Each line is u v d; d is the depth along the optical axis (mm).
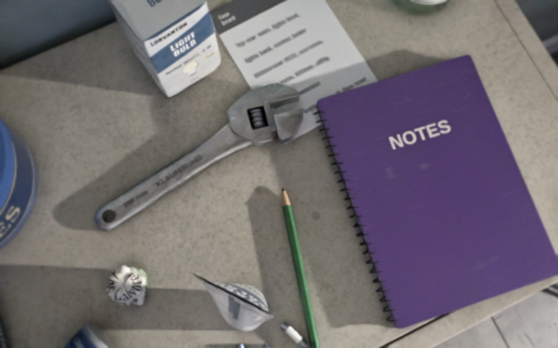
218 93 578
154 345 522
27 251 539
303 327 528
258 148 566
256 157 564
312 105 576
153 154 563
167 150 564
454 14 603
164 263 539
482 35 598
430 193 546
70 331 523
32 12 547
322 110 562
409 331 555
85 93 576
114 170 558
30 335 522
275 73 583
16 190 510
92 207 550
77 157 561
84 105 573
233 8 599
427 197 545
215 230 547
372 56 590
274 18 597
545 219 555
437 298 524
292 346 524
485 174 551
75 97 575
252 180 558
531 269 531
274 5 601
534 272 531
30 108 571
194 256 541
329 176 561
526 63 591
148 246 542
